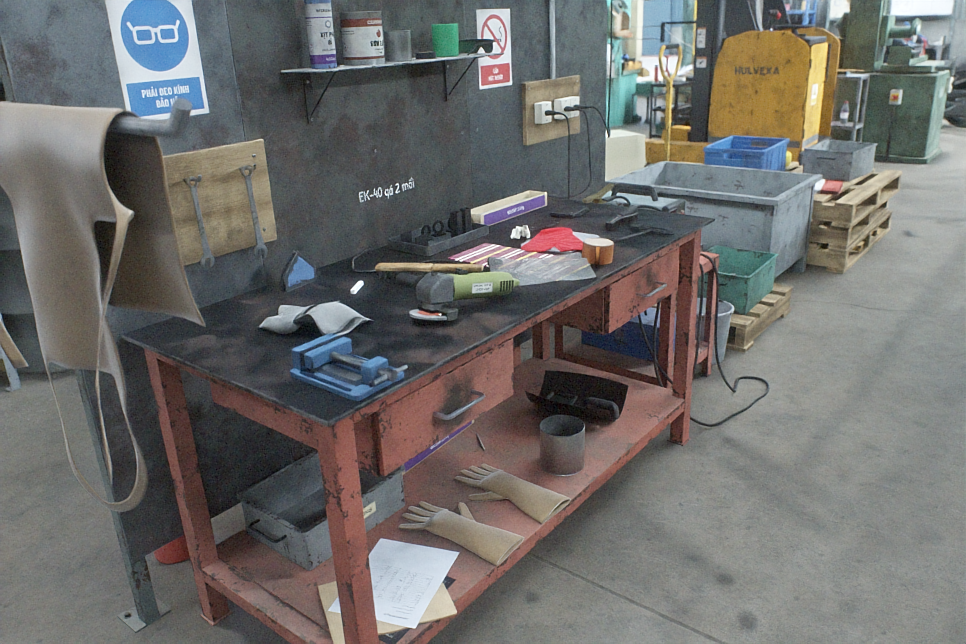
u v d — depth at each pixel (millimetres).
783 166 4996
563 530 2277
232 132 1882
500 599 2016
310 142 2073
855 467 2521
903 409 2866
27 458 2778
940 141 8305
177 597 2066
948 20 12163
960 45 12169
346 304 1831
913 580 2014
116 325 1746
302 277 1967
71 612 2024
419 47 2320
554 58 2838
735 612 1937
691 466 2568
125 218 1082
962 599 1941
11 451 2829
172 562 2191
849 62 7500
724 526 2263
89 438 2901
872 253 4667
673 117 9141
